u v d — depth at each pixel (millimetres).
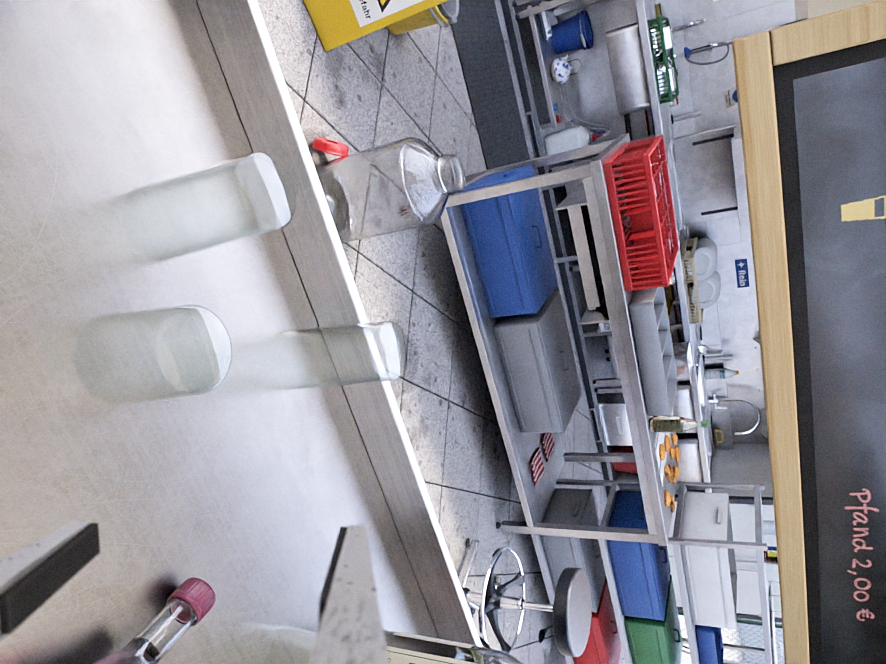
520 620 2679
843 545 684
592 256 2648
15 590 106
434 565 792
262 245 614
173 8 535
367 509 737
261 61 559
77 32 454
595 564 3491
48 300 423
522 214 2602
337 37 2139
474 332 2677
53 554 120
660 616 3254
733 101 4168
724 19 3976
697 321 4276
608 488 5254
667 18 3828
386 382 689
